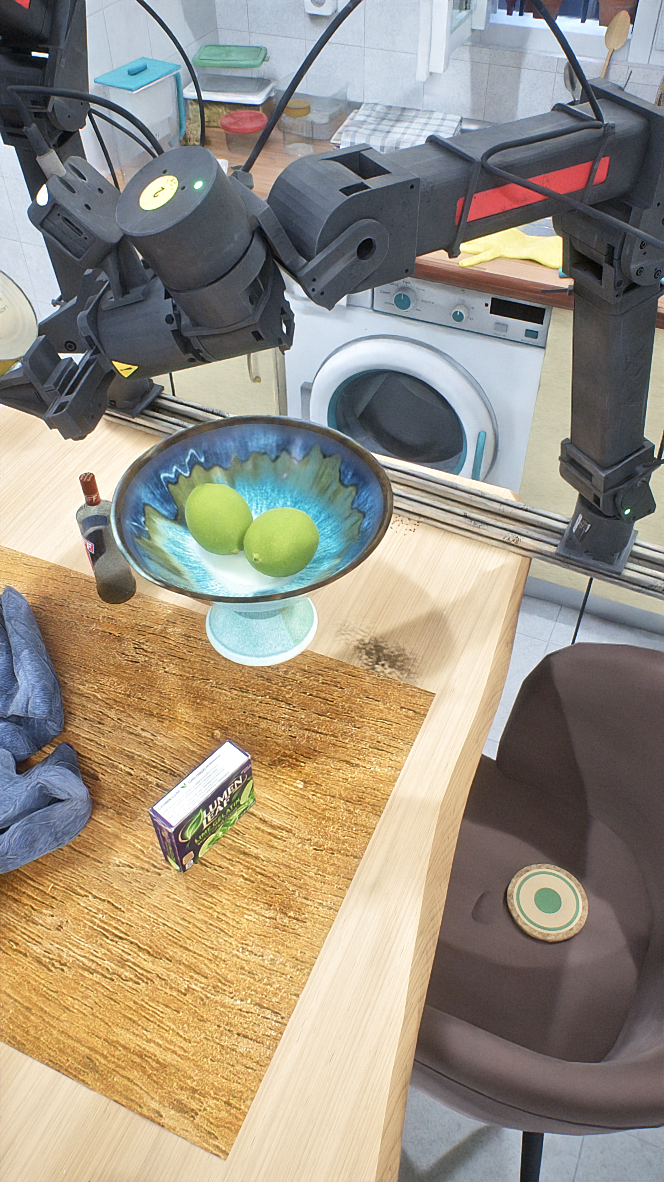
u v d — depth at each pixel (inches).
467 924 40.45
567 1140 60.33
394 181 20.35
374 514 31.98
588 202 23.96
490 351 74.83
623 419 31.30
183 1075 25.31
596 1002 37.80
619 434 31.77
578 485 34.58
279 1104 24.84
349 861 29.56
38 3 31.50
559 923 39.90
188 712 33.60
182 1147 24.18
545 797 44.34
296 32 85.16
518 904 40.54
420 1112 61.55
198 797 27.99
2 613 34.63
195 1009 26.50
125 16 75.40
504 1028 37.06
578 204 21.28
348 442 34.09
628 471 33.27
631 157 23.70
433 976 38.69
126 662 35.22
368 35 82.74
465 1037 28.12
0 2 29.93
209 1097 24.93
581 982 38.35
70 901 28.75
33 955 27.61
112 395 44.27
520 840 42.84
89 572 38.60
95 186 20.57
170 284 19.87
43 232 20.19
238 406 87.99
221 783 28.31
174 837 27.61
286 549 31.34
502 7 157.78
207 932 28.03
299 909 28.49
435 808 30.87
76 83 33.45
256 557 31.47
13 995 26.82
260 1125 24.51
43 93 19.28
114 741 32.78
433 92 83.78
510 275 66.89
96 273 23.72
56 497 41.87
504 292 67.42
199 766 28.72
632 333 28.49
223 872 29.35
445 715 33.44
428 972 27.65
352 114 83.30
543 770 43.81
